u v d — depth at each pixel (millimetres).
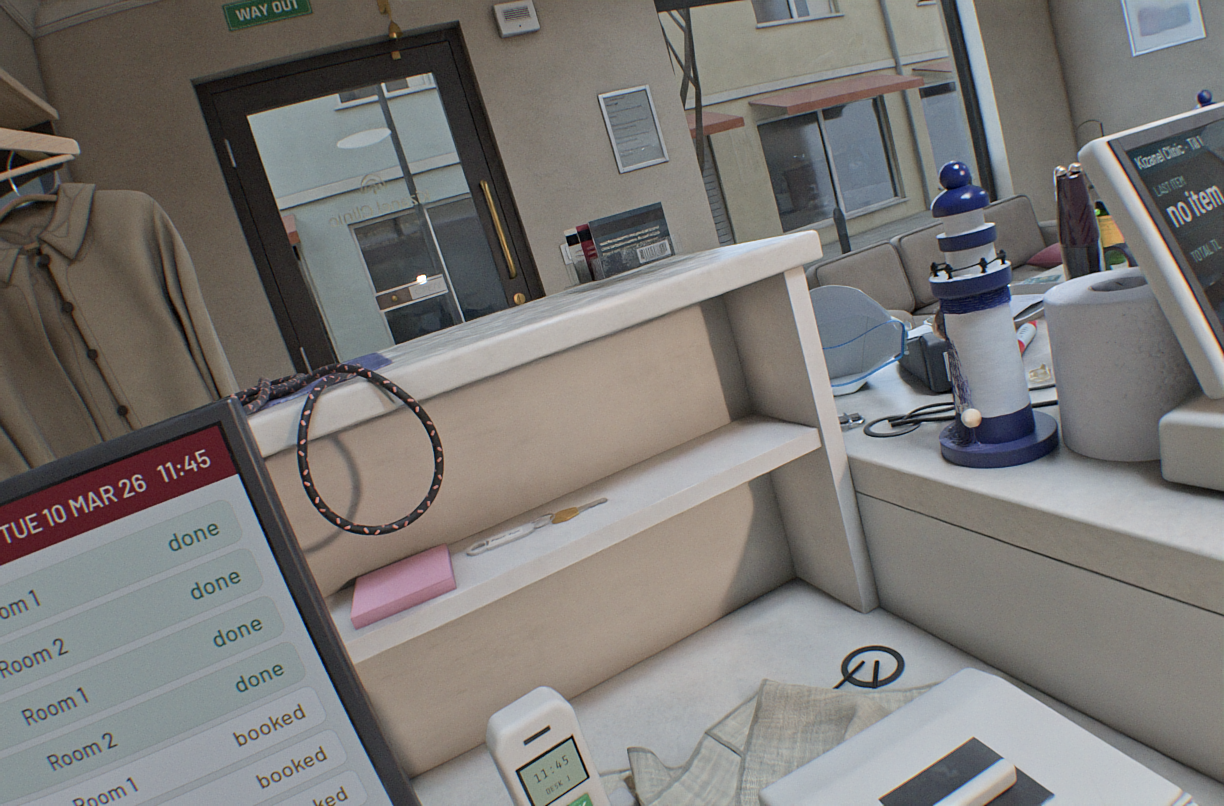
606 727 583
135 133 2126
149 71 2120
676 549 668
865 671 556
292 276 2443
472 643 595
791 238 552
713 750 498
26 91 1085
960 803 266
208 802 323
